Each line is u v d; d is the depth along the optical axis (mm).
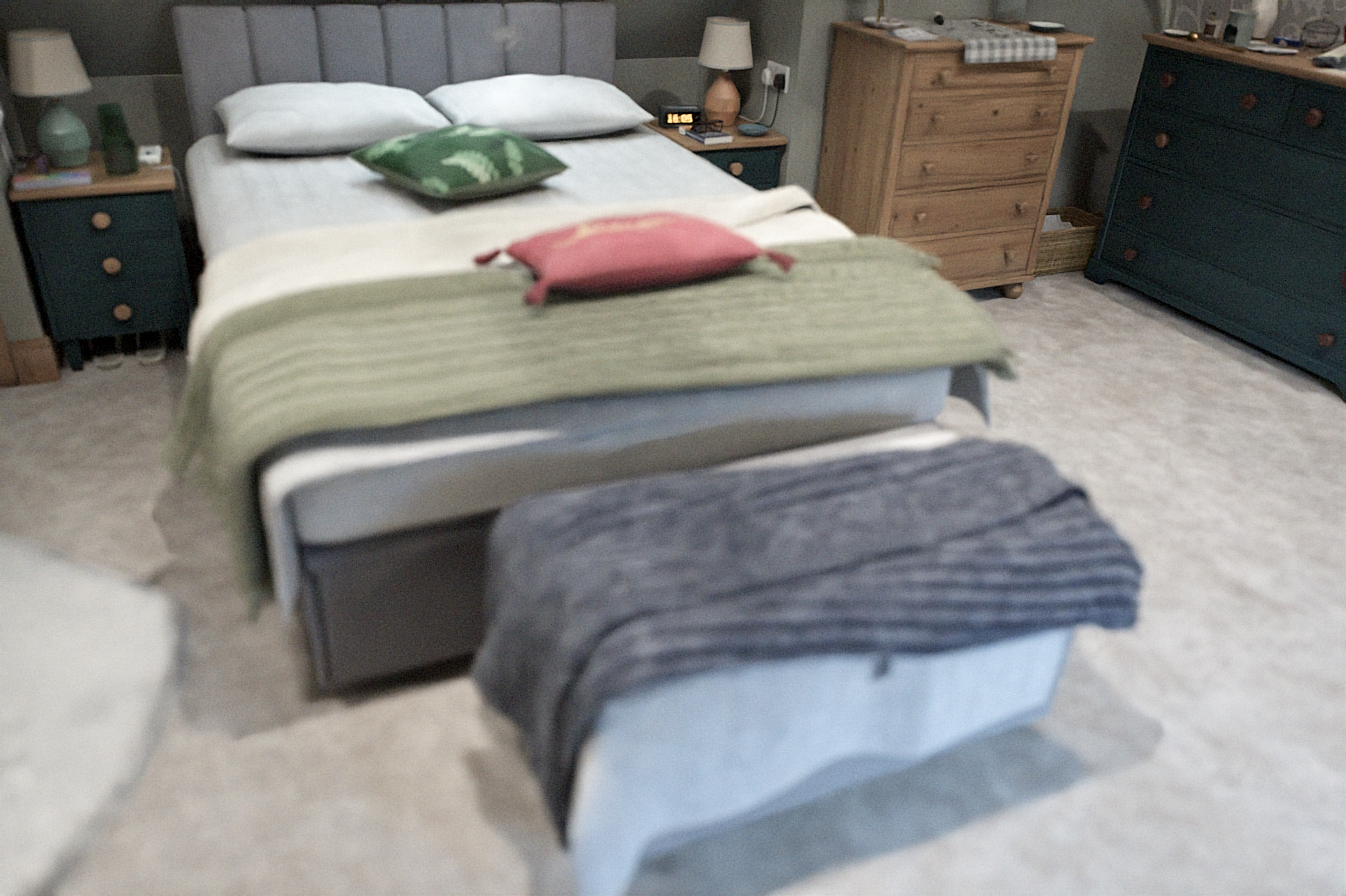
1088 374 3458
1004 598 1691
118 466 2692
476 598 2024
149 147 3153
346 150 3047
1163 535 2649
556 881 1691
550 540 1642
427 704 2017
